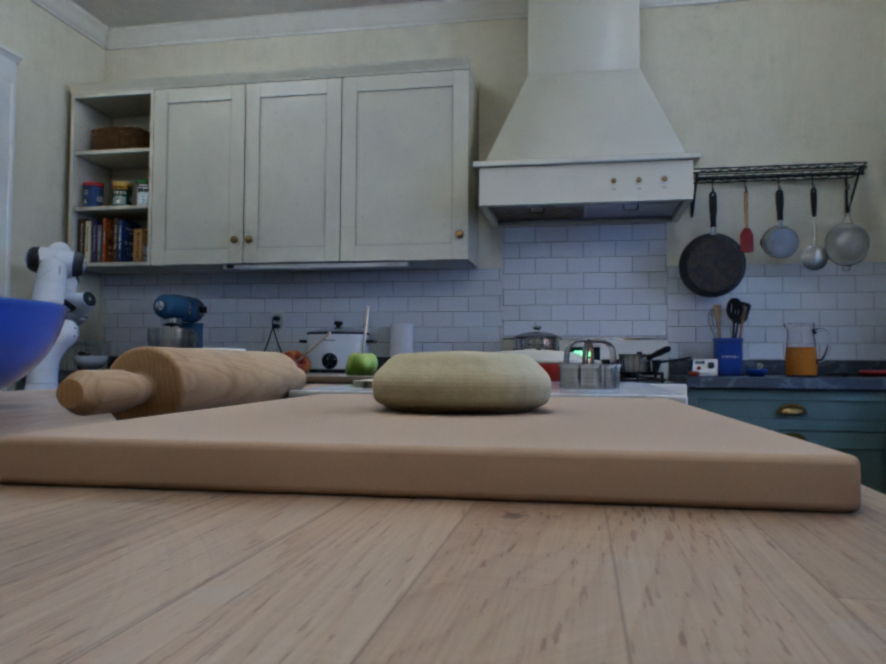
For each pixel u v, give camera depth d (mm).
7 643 123
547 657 118
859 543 195
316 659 117
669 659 118
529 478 249
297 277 3825
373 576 162
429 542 193
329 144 3482
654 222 3512
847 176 3375
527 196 3132
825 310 3360
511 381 409
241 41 3947
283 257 3500
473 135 3509
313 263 3490
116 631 128
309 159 3505
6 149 3361
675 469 242
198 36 3968
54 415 631
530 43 3359
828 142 3396
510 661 117
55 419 588
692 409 471
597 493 246
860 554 184
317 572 165
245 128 3570
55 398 913
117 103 3809
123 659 116
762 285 3413
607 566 172
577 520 222
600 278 3547
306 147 3510
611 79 3266
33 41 3554
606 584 158
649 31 3563
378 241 3427
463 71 3379
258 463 264
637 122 3148
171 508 236
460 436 288
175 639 125
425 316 3694
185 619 134
